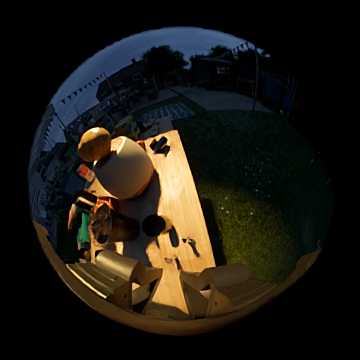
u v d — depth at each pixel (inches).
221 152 41.36
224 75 99.37
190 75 283.34
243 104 72.92
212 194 33.00
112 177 6.46
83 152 4.29
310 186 18.93
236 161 37.49
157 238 7.99
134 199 10.57
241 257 20.23
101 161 6.37
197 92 122.82
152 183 11.14
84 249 6.72
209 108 70.28
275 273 10.91
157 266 6.54
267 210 24.95
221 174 36.01
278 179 28.42
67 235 33.17
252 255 19.29
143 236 8.27
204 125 54.97
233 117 56.94
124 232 6.17
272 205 25.04
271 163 33.00
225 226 26.83
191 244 7.25
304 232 12.27
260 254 18.36
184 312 3.01
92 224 5.28
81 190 7.89
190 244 7.26
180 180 10.58
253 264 17.09
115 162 6.22
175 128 59.05
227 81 112.24
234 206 29.20
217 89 121.73
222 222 27.69
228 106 70.04
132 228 7.36
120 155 6.42
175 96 125.34
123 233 6.04
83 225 8.41
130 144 7.37
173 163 11.97
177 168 11.46
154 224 8.73
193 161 41.71
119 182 6.98
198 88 155.33
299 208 18.84
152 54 141.93
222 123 53.78
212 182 35.20
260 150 37.80
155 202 9.88
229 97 90.56
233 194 31.25
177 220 8.56
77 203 6.99
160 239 7.91
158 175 11.53
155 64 210.26
